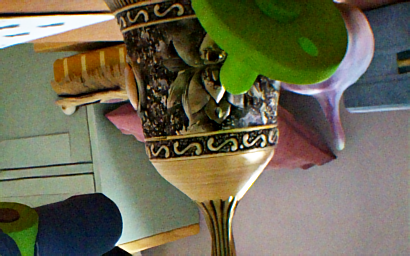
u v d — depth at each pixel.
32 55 2.003
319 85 0.406
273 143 0.309
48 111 1.994
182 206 2.109
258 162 0.306
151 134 0.311
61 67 1.750
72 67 1.729
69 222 0.202
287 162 1.837
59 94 1.756
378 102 0.476
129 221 1.971
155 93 0.304
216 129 0.296
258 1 0.244
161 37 0.296
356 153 1.850
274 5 0.242
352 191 1.869
